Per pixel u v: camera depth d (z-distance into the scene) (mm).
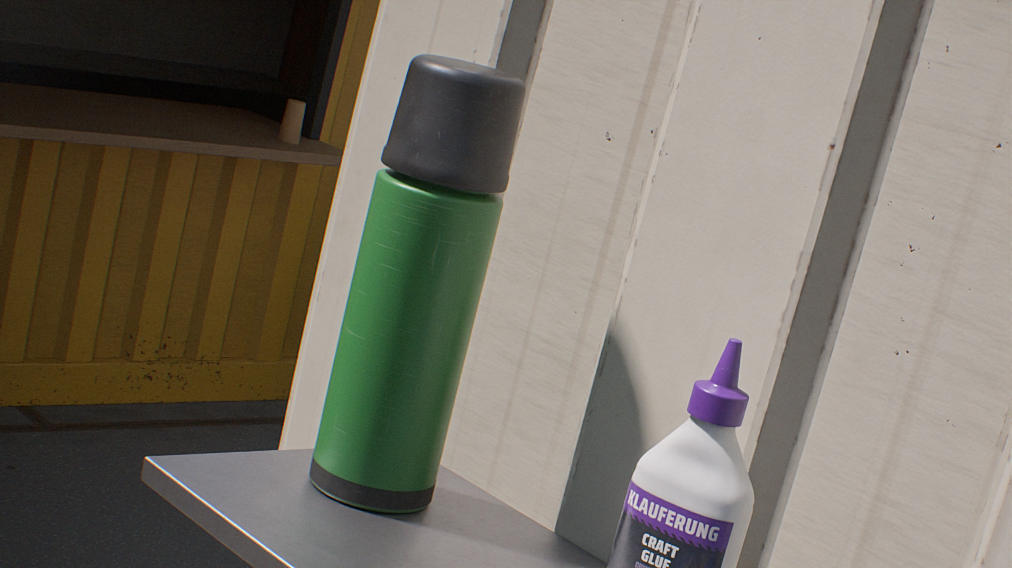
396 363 939
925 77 870
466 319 956
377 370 941
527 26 1050
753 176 921
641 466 857
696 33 946
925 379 873
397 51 1114
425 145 913
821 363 914
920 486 876
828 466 914
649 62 993
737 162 929
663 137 963
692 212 950
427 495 985
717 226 938
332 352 1161
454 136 911
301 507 939
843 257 901
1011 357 840
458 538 961
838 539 910
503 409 1076
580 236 1031
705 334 945
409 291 929
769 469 929
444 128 910
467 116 910
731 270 932
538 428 1056
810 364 915
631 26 1002
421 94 912
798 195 902
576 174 1032
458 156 914
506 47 1052
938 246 867
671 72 982
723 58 934
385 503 962
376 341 938
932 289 870
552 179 1046
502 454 1077
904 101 878
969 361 856
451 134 911
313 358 1175
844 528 907
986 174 848
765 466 928
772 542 938
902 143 880
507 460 1074
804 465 924
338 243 1156
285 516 919
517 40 1051
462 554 939
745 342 927
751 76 921
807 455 922
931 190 869
